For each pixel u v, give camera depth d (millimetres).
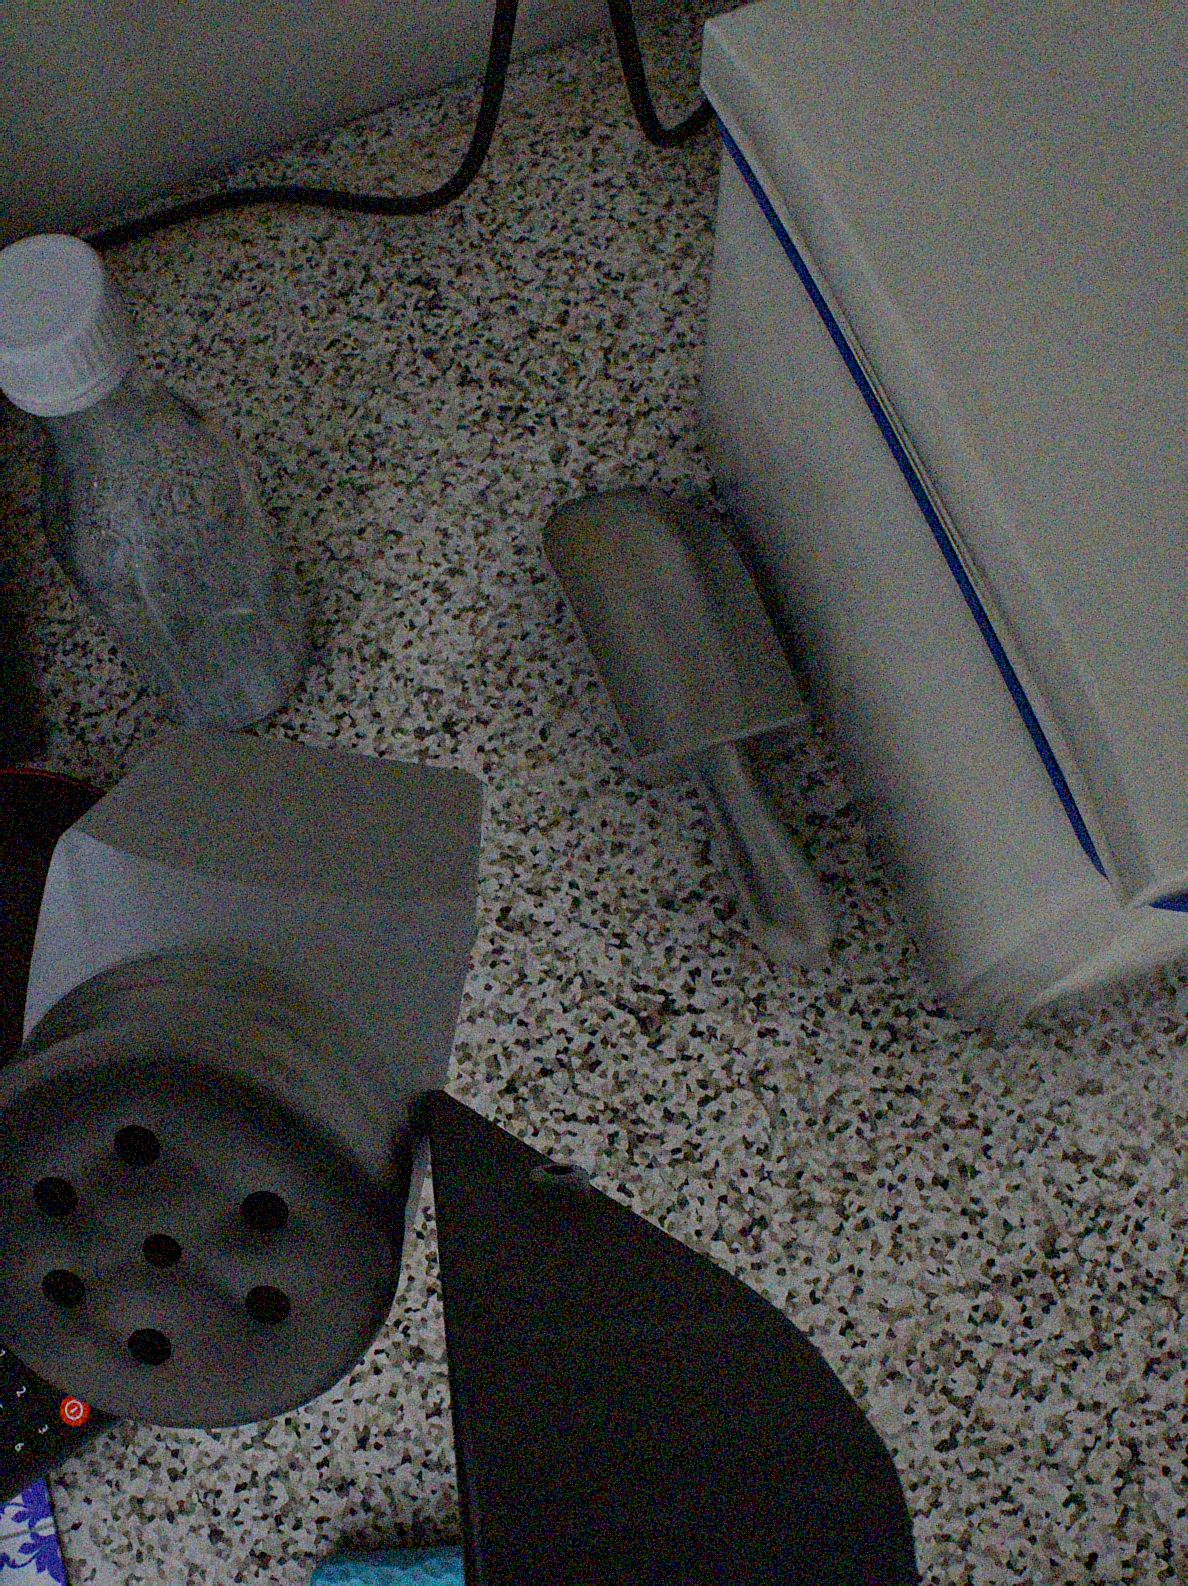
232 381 486
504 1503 62
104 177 502
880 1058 385
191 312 497
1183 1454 343
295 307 487
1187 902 249
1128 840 240
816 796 406
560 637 436
